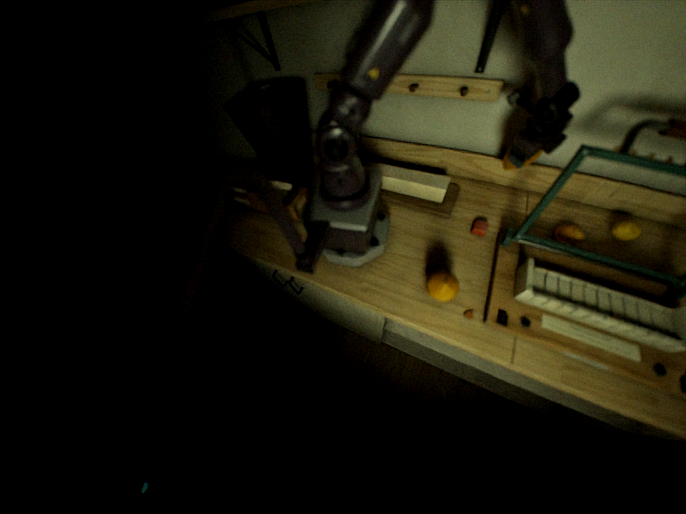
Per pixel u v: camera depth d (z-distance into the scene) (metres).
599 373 0.391
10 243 0.408
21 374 0.475
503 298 0.478
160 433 0.774
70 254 0.514
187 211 0.127
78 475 0.061
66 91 0.412
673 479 0.769
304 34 0.602
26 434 0.505
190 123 0.679
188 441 0.822
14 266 0.423
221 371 1.246
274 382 1.246
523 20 0.240
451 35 0.471
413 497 0.903
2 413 0.452
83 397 0.628
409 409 1.089
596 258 0.460
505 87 0.505
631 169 0.503
